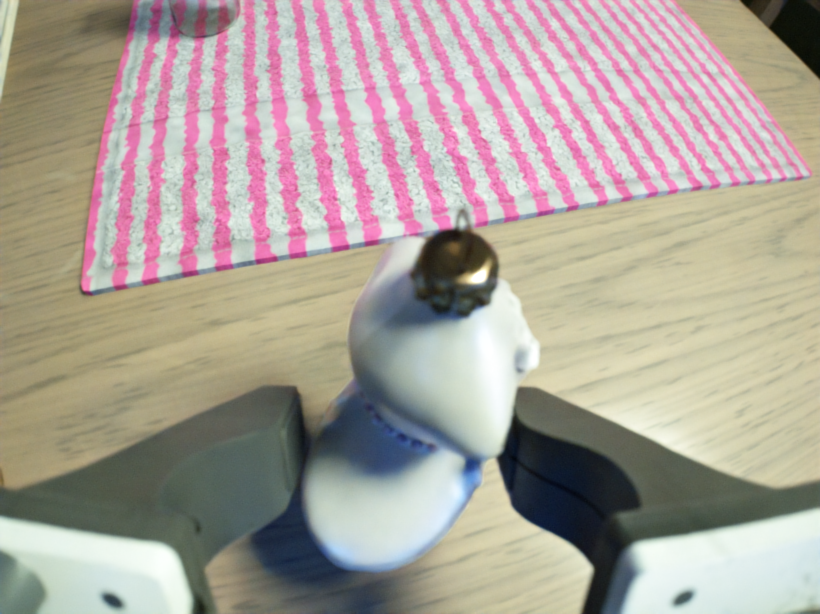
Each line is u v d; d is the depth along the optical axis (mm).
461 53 263
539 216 219
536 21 287
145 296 187
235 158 217
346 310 191
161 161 214
